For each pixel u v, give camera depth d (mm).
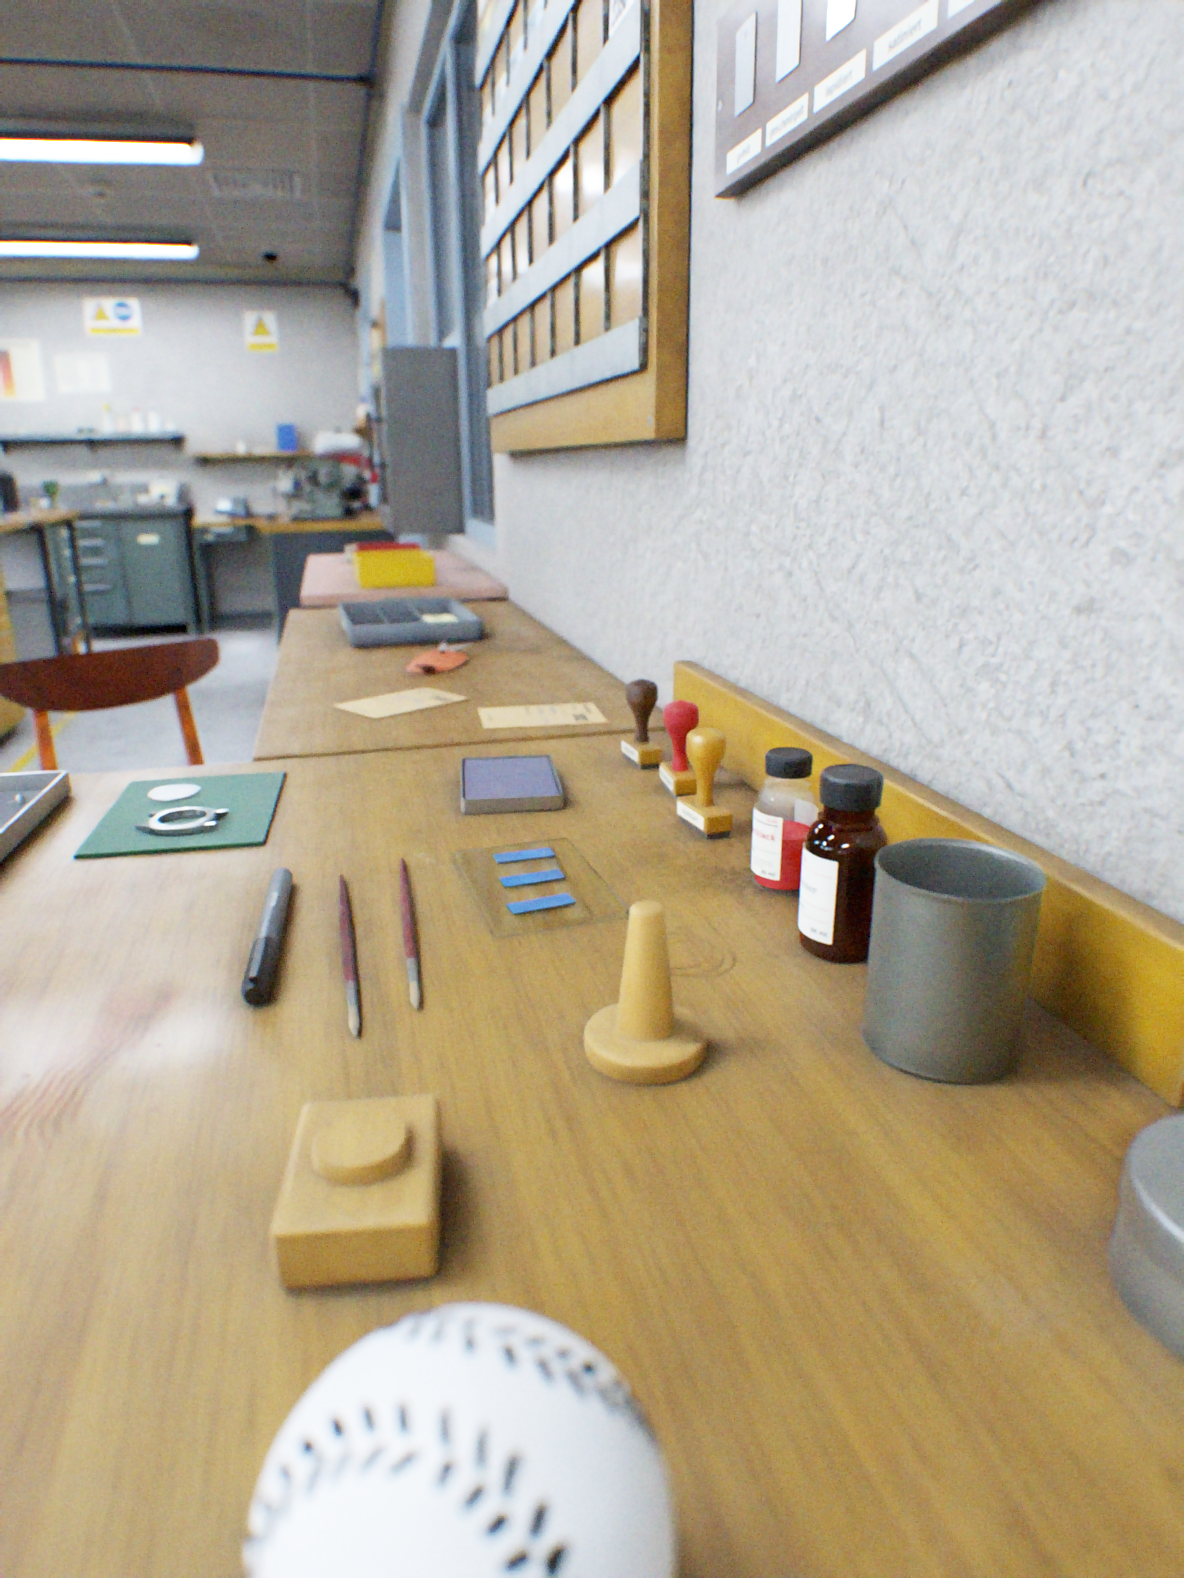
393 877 557
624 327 841
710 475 781
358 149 4434
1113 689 388
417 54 2407
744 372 701
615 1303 271
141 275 6805
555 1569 146
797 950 470
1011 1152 329
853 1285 276
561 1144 336
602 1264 285
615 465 1034
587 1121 348
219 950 473
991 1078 367
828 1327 262
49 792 659
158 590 6806
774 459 667
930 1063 367
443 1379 164
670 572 894
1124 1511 212
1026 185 408
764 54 592
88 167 4581
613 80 812
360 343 6445
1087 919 385
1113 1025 375
